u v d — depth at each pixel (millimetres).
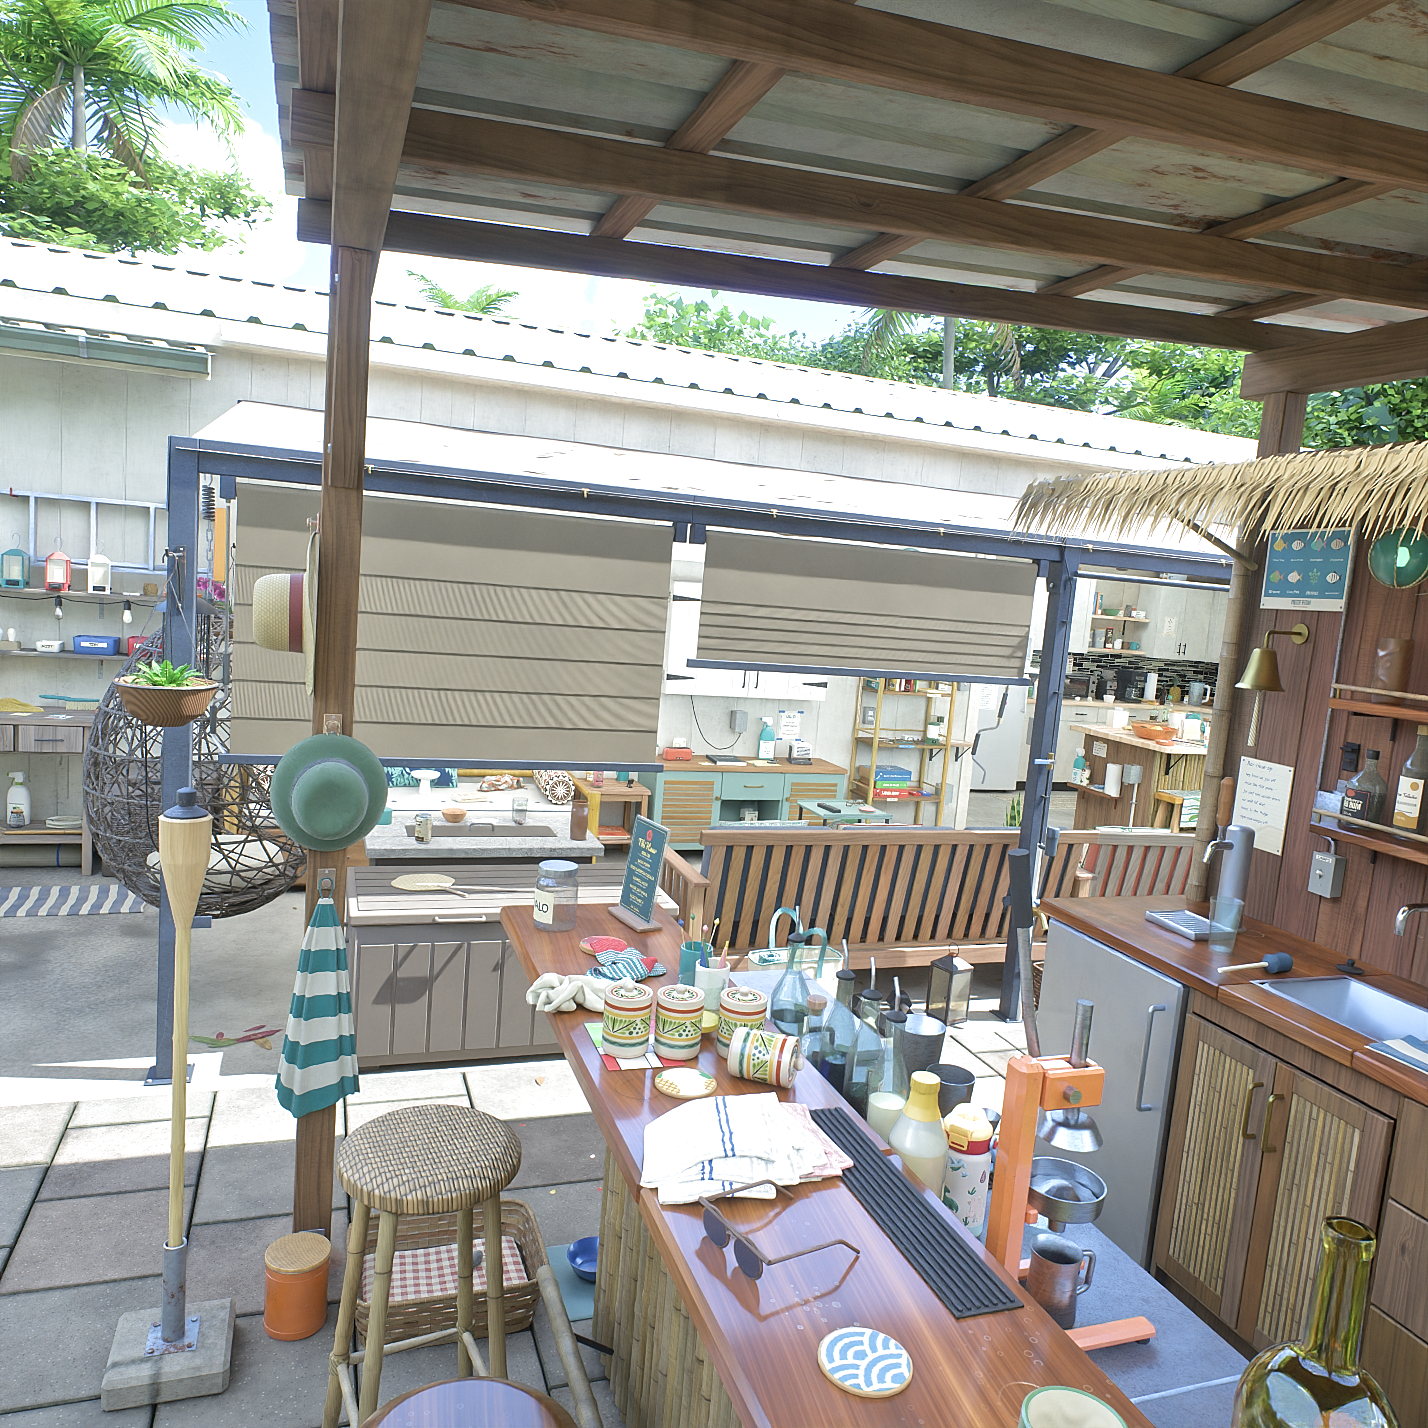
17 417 5732
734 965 4530
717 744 7342
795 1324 1128
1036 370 36441
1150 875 5249
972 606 4461
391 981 3778
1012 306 3144
